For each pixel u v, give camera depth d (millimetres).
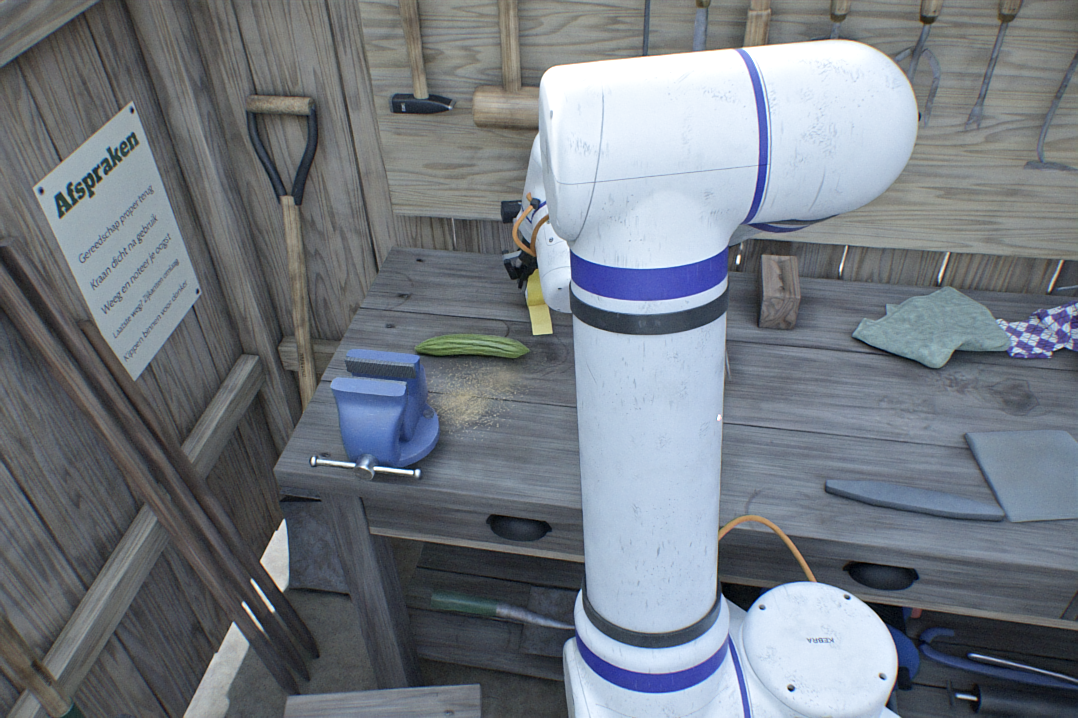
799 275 1691
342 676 2050
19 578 1405
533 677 2023
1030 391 1385
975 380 1409
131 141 1570
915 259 1620
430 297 1644
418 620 1919
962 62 1318
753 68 647
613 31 1391
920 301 1524
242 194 1829
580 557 1410
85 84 1443
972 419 1347
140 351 1656
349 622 2155
